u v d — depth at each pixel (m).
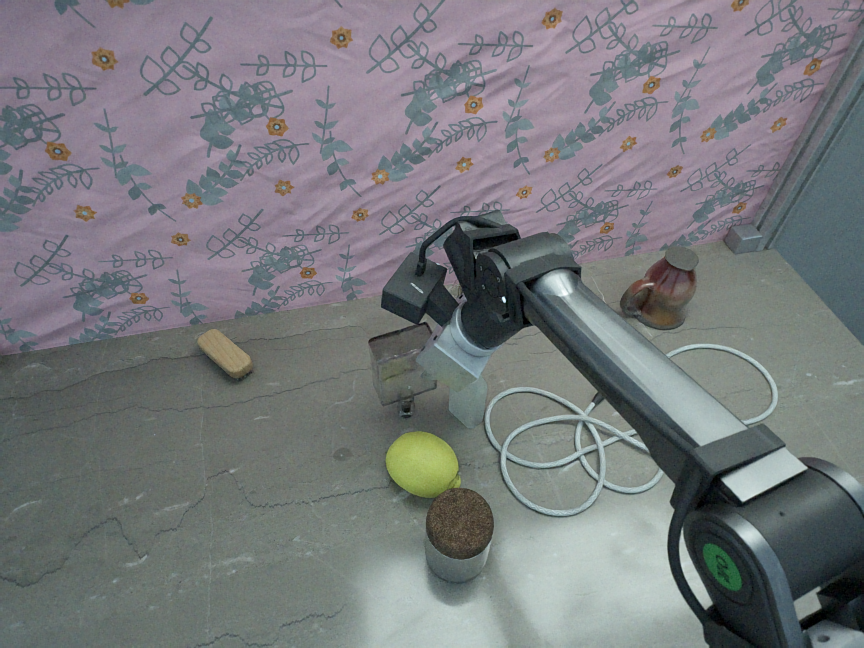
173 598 0.645
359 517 0.707
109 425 0.787
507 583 0.658
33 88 0.599
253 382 0.835
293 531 0.695
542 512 0.708
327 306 0.932
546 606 0.643
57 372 0.844
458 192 0.826
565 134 0.793
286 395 0.821
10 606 0.638
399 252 0.888
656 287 0.864
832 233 1.329
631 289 0.876
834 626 0.328
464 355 0.611
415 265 0.626
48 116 0.623
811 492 0.314
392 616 0.635
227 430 0.784
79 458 0.755
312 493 0.726
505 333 0.573
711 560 0.322
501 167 0.810
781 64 0.787
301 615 0.635
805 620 0.340
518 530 0.698
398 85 0.686
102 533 0.692
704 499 0.339
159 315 0.874
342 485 0.734
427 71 0.681
